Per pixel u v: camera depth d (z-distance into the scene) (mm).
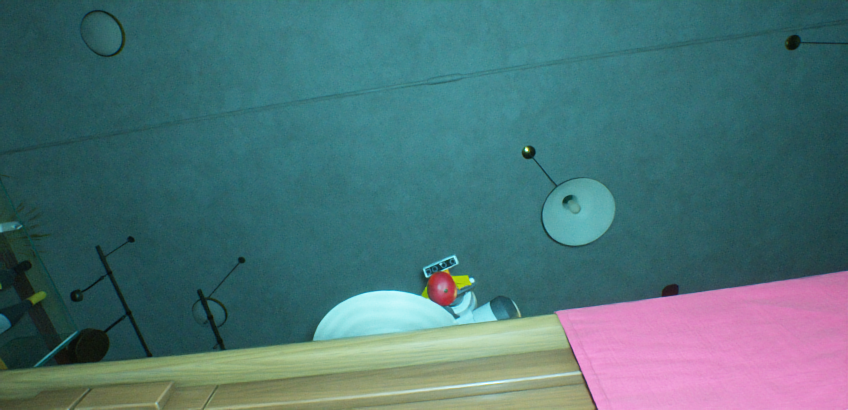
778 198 3090
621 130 2945
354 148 3039
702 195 3097
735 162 3003
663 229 3201
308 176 3121
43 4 2739
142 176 3154
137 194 3206
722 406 331
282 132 3010
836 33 2674
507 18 2711
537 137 2978
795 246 3227
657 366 383
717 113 2884
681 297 471
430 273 1081
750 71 2779
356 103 2926
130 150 3084
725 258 3277
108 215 3274
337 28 2758
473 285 995
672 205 3131
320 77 2871
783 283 461
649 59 2773
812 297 430
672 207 3137
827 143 2934
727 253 3261
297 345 506
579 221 2062
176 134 3033
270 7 2722
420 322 521
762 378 348
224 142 3046
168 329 3648
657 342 411
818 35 2683
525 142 2993
